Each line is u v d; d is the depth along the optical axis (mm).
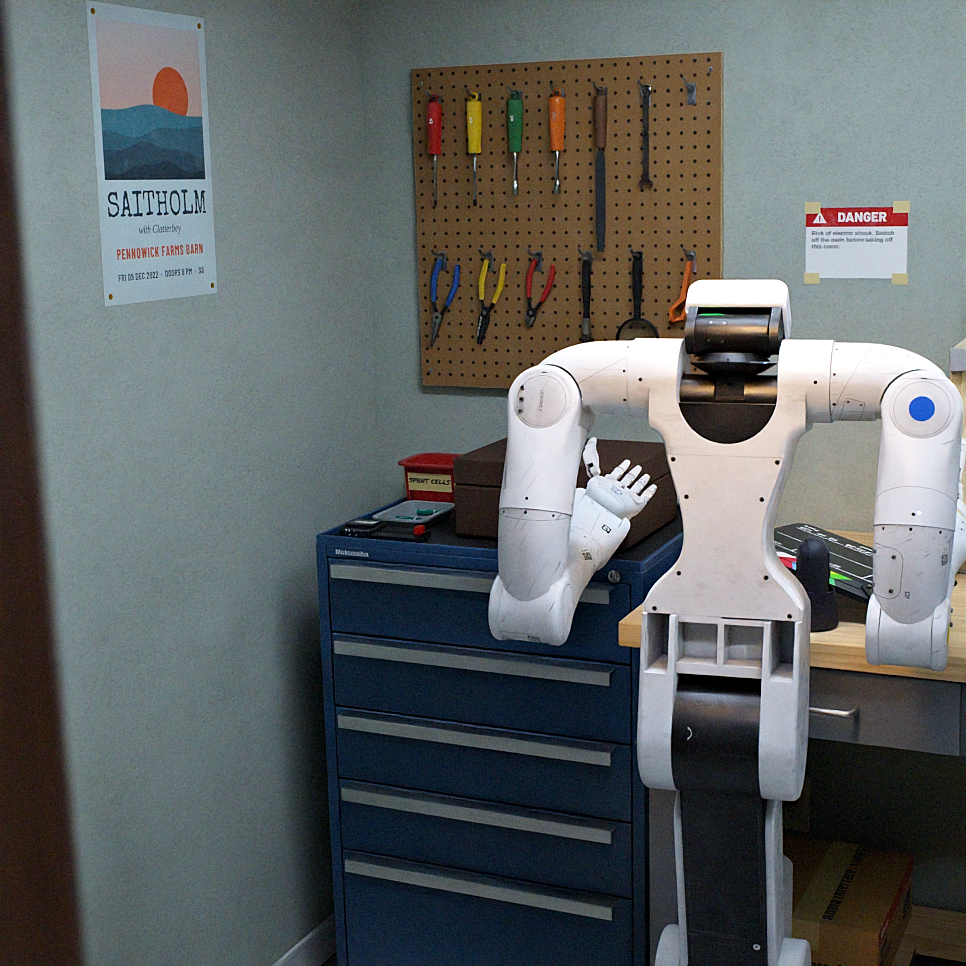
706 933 2092
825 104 2744
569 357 1986
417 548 2727
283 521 2937
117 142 2423
